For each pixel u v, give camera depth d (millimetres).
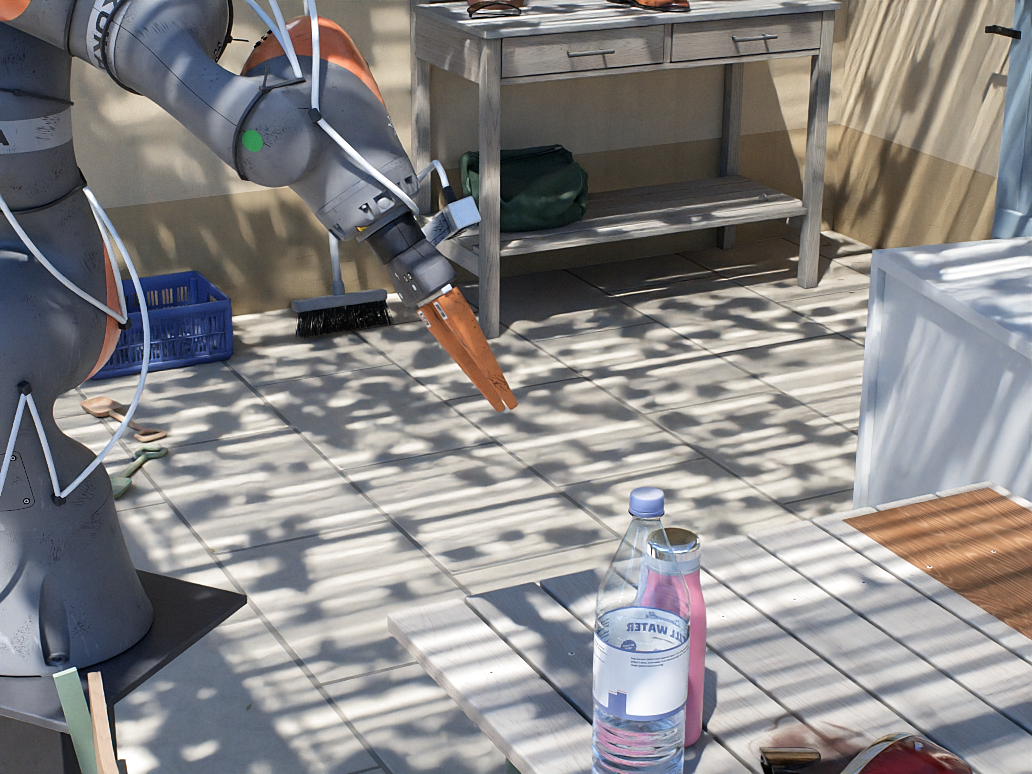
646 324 5431
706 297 5670
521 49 5055
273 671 3541
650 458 4511
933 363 3330
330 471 4423
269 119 1689
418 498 4281
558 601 2211
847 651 2090
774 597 2211
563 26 5074
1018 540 2360
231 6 1836
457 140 5623
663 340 5303
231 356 5154
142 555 3995
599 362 5131
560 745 1903
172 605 2206
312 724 3364
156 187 5248
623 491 4326
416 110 5479
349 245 5572
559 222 5443
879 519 2415
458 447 4566
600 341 5291
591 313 5520
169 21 1744
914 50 5841
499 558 3998
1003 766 1873
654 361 5143
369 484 4351
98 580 2075
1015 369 3074
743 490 4337
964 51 5635
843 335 5361
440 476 4399
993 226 5551
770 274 5891
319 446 4562
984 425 3184
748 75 6017
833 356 5192
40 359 1956
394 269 1783
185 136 5239
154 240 5294
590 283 5798
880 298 3480
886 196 6076
